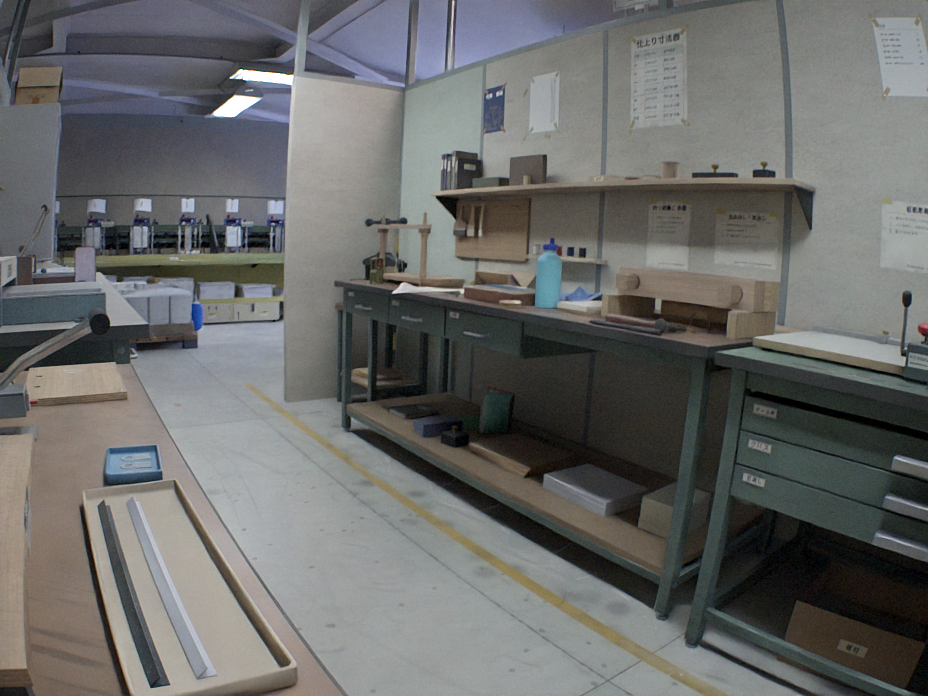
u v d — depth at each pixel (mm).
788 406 1263
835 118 1719
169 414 3447
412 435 2827
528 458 2441
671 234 2361
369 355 3562
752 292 1639
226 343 5911
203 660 293
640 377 2542
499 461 2470
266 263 7399
